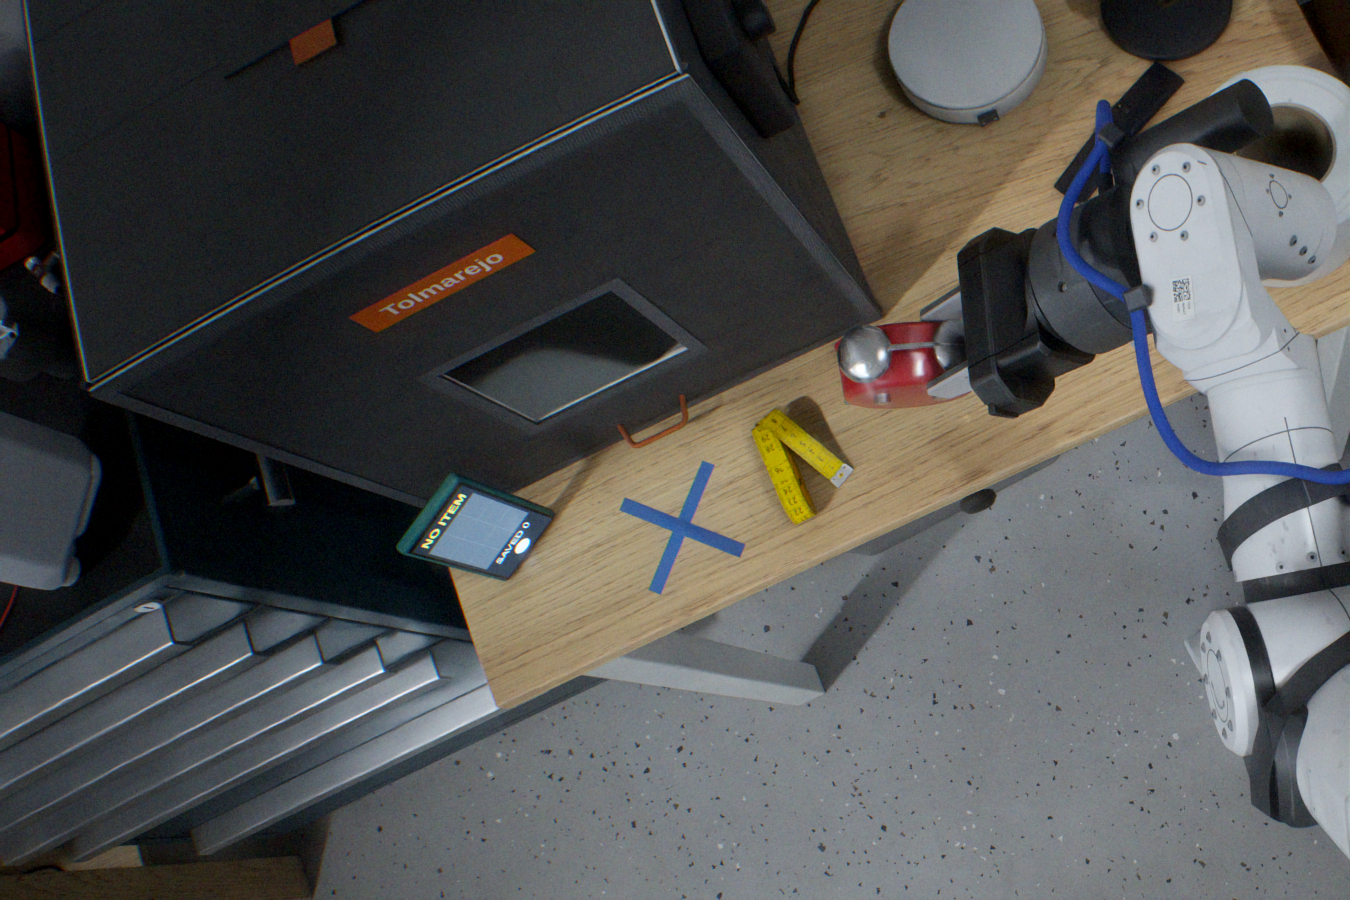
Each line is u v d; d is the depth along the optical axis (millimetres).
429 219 711
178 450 944
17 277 935
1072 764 1815
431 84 710
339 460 909
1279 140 1093
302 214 700
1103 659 1836
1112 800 1806
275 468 975
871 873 1796
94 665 916
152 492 895
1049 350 797
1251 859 1791
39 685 915
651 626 1084
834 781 1816
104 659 917
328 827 1814
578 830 1809
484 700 1490
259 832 1621
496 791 1819
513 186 723
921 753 1820
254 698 1100
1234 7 1162
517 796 1818
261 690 1100
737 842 1804
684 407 1080
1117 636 1841
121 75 719
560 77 709
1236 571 723
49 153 712
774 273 964
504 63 711
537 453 1056
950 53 1120
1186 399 1891
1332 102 1033
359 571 1140
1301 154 1111
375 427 892
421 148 704
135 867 1478
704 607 1087
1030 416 1107
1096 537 1863
